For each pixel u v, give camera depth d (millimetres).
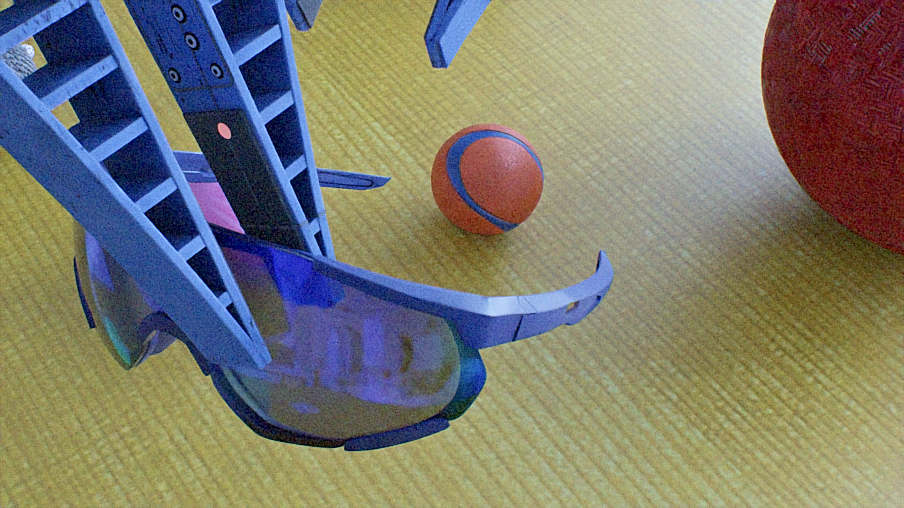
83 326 784
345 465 723
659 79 923
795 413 745
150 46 341
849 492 712
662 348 774
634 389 755
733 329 783
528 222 837
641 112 901
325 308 339
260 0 337
